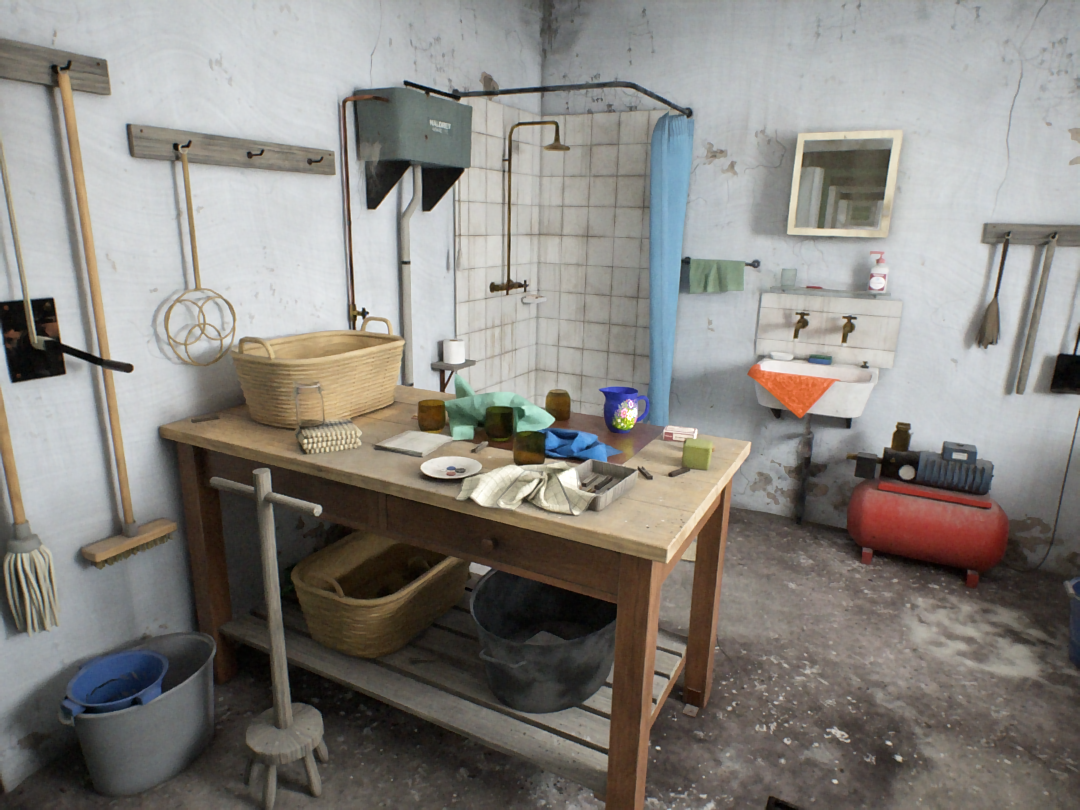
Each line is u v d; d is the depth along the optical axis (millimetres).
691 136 3187
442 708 1795
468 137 2725
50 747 1826
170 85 1854
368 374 2081
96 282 1702
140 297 1865
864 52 2894
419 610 2063
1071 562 2964
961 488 2876
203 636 1977
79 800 1731
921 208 2926
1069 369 2780
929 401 3076
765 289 3293
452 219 3070
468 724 1740
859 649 2430
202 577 2073
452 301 3161
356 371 2024
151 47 1796
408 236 2736
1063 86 2625
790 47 3017
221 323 2100
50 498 1737
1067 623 2624
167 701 1741
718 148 3248
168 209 1900
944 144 2837
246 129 2080
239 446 1816
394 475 1629
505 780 1825
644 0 3256
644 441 1922
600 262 3635
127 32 1739
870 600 2753
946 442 2929
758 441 3475
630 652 1422
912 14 2789
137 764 1731
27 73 1542
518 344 3741
